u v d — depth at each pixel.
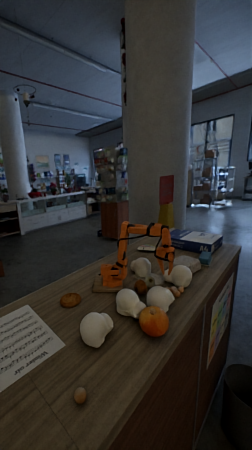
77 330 0.651
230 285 1.134
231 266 1.096
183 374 0.709
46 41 4.402
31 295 0.883
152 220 2.821
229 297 1.160
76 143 14.260
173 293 0.774
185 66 2.373
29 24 4.088
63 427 0.397
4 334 0.662
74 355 0.558
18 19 3.940
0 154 10.772
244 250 3.551
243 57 6.107
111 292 0.848
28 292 2.834
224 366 1.392
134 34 2.437
